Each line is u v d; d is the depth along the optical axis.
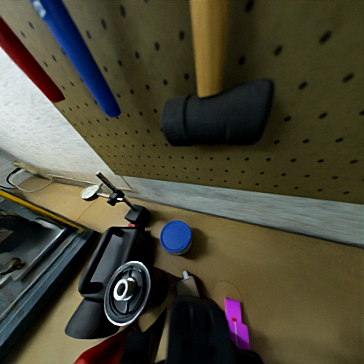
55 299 0.301
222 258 0.279
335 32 0.073
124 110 0.168
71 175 0.589
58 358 0.229
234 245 0.292
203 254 0.294
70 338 0.245
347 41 0.074
